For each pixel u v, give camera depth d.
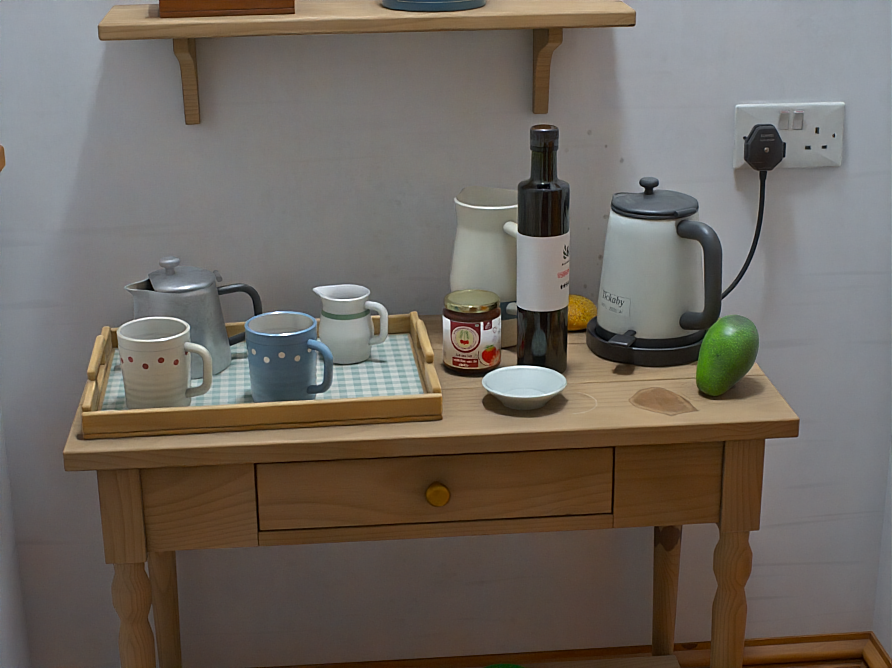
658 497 1.768
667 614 2.188
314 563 2.197
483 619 2.252
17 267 2.015
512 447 1.697
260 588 2.203
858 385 2.179
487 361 1.839
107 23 1.767
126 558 1.728
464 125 2.005
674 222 1.836
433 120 1.999
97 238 2.011
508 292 1.899
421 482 1.735
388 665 2.257
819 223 2.093
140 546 1.724
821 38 2.007
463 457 1.729
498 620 2.254
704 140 2.040
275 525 1.737
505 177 2.033
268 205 2.017
